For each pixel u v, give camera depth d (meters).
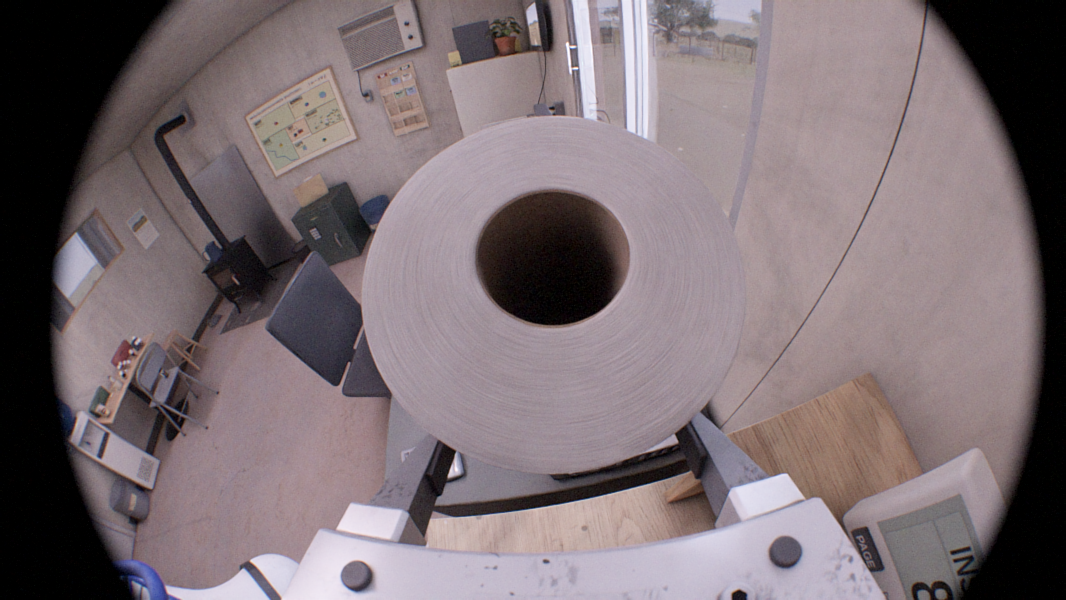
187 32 0.563
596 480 0.599
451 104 2.213
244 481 1.321
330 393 1.711
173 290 2.035
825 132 0.202
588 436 0.070
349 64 1.647
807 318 0.302
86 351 0.841
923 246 0.135
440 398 0.072
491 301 0.079
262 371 1.911
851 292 0.228
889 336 0.185
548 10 1.055
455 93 1.755
